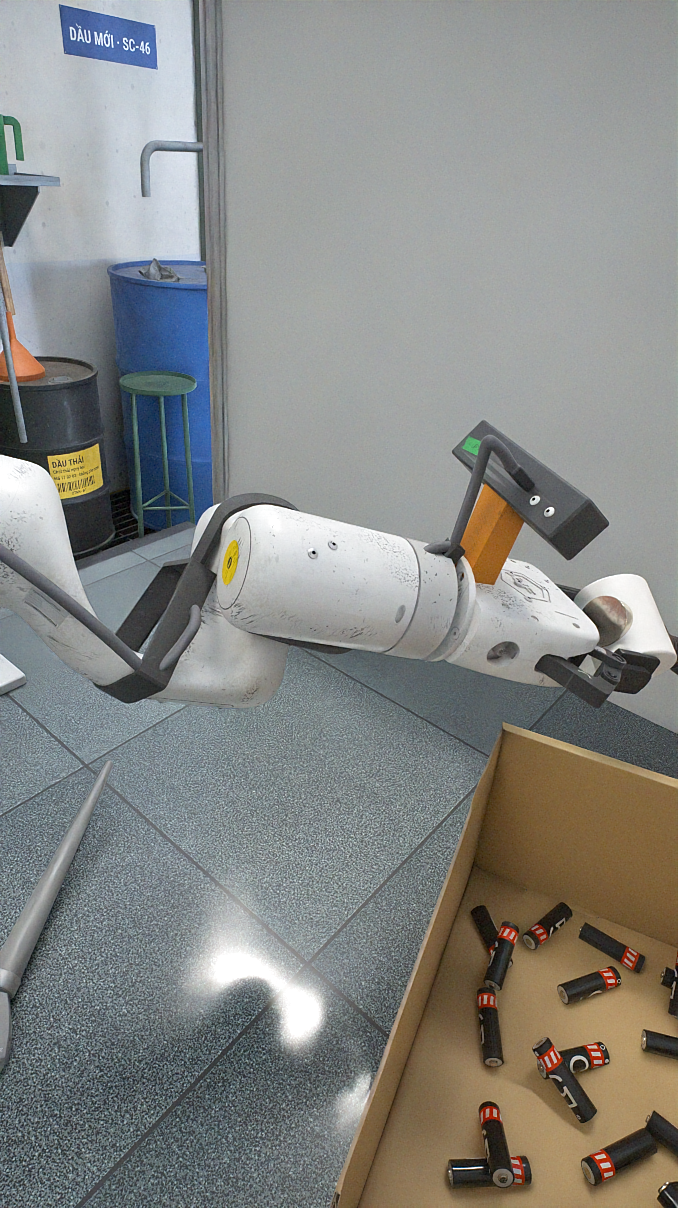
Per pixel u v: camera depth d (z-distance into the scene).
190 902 0.584
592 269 0.682
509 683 0.863
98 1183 0.422
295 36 0.798
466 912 0.587
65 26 2.148
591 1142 0.453
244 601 0.379
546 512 0.383
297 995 0.524
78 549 2.438
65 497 2.324
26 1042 0.485
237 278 0.990
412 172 0.765
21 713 0.765
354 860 0.629
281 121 0.850
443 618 0.421
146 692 0.410
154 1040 0.491
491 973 0.520
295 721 0.781
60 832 0.635
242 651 0.441
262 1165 0.434
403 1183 0.428
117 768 0.705
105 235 2.500
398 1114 0.459
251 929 0.567
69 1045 0.485
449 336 0.808
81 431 2.266
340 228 0.851
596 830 0.548
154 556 1.080
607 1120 0.464
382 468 0.943
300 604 0.383
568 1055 0.484
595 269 0.680
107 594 0.980
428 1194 0.424
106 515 2.500
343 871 0.619
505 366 0.776
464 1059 0.490
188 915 0.574
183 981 0.528
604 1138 0.455
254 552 0.374
